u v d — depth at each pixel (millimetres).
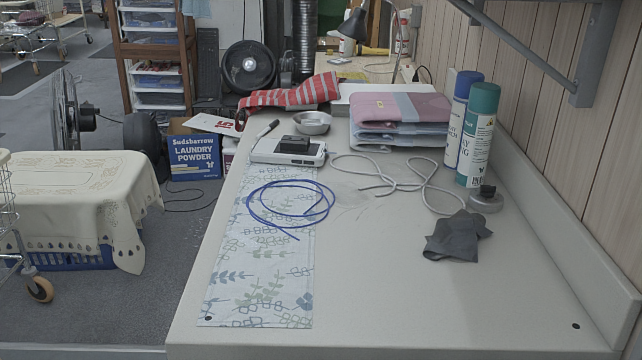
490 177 1241
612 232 797
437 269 914
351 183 1196
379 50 2569
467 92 1168
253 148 1296
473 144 1132
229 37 3273
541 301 844
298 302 826
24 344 1874
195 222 2635
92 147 3421
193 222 2635
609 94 814
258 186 1169
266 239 981
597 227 840
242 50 3215
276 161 1261
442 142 1344
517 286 877
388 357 758
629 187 756
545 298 851
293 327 776
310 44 3912
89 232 2070
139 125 2874
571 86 856
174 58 3038
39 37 5909
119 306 2069
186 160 2968
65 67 5074
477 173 1163
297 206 1094
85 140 3520
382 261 931
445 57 1899
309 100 1555
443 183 1207
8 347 1861
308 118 1514
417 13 2374
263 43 3290
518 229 1037
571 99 876
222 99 3222
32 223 2060
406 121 1302
